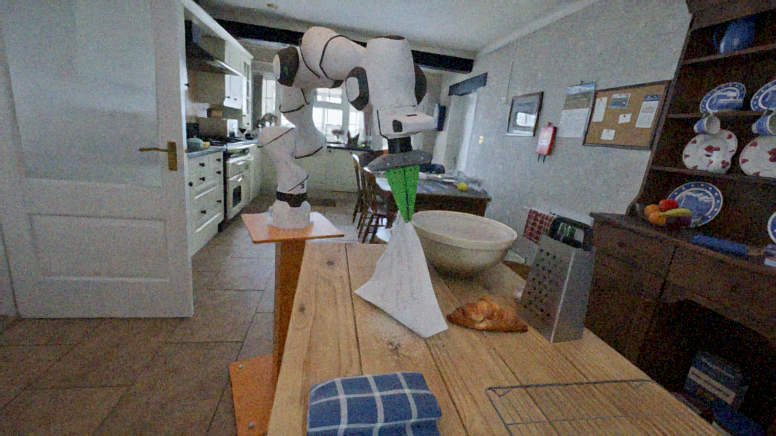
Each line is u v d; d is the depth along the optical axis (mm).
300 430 378
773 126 1301
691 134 1729
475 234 978
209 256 2740
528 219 2571
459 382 480
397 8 3193
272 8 3471
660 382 1583
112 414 1250
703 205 1639
